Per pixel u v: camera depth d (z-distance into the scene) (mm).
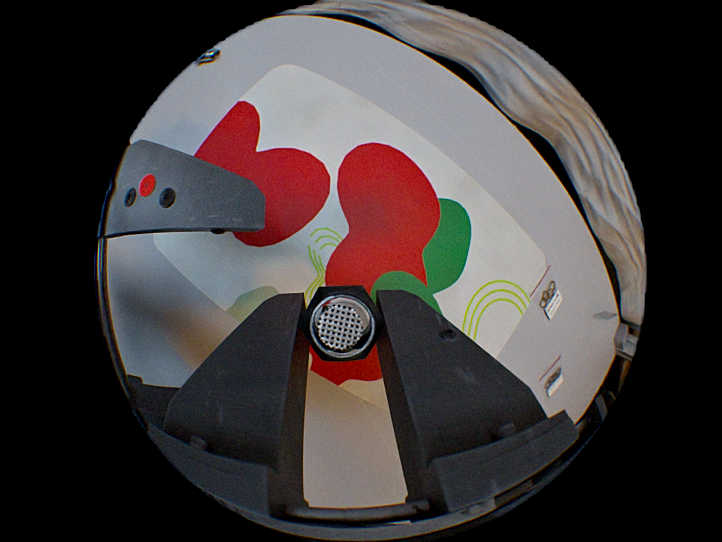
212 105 155
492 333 207
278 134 167
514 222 201
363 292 79
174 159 54
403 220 187
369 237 184
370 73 173
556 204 210
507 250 202
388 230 186
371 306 78
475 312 202
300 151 171
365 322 70
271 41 152
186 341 172
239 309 175
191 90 145
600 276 234
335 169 176
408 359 66
